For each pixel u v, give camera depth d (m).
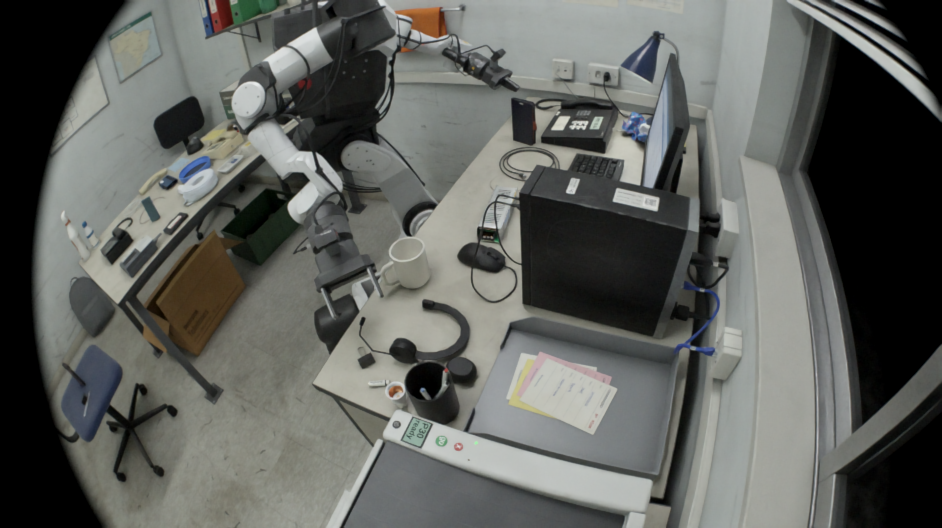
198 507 1.205
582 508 0.483
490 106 1.804
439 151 2.085
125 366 1.676
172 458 1.343
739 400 0.545
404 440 0.535
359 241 2.242
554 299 0.875
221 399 1.578
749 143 0.794
